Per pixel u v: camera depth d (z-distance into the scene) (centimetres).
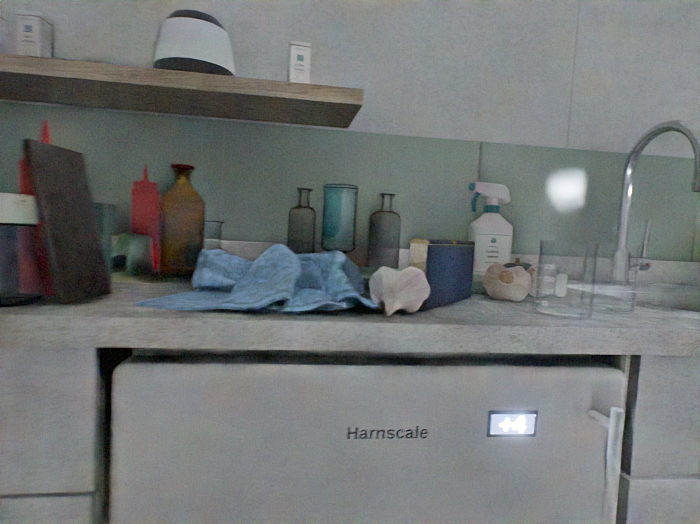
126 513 45.3
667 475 55.3
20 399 44.6
